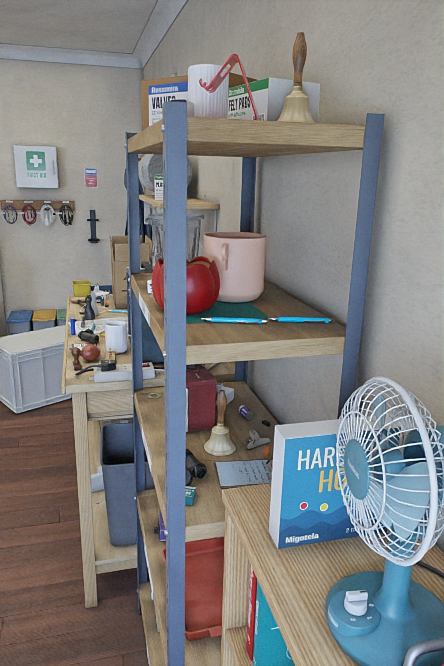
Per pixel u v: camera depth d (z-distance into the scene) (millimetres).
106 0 2713
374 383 605
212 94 1002
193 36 2347
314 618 686
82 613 1920
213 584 1399
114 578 2088
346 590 688
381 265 971
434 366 838
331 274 1168
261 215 1596
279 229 1458
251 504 920
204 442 1372
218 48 1962
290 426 793
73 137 4058
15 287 4266
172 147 828
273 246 1510
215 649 1213
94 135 4091
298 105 947
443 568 780
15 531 2345
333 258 1155
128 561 1944
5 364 3467
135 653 1765
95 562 1898
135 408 1717
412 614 652
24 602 1962
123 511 1925
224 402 1299
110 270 4421
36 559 2180
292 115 948
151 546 1541
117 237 2812
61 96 3957
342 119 1084
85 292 2752
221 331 1023
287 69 1346
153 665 1602
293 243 1367
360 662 616
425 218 841
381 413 599
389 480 586
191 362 944
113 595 2005
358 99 1019
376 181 932
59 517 2447
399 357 931
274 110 1008
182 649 1128
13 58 3804
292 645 649
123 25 3170
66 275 4341
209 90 967
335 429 787
